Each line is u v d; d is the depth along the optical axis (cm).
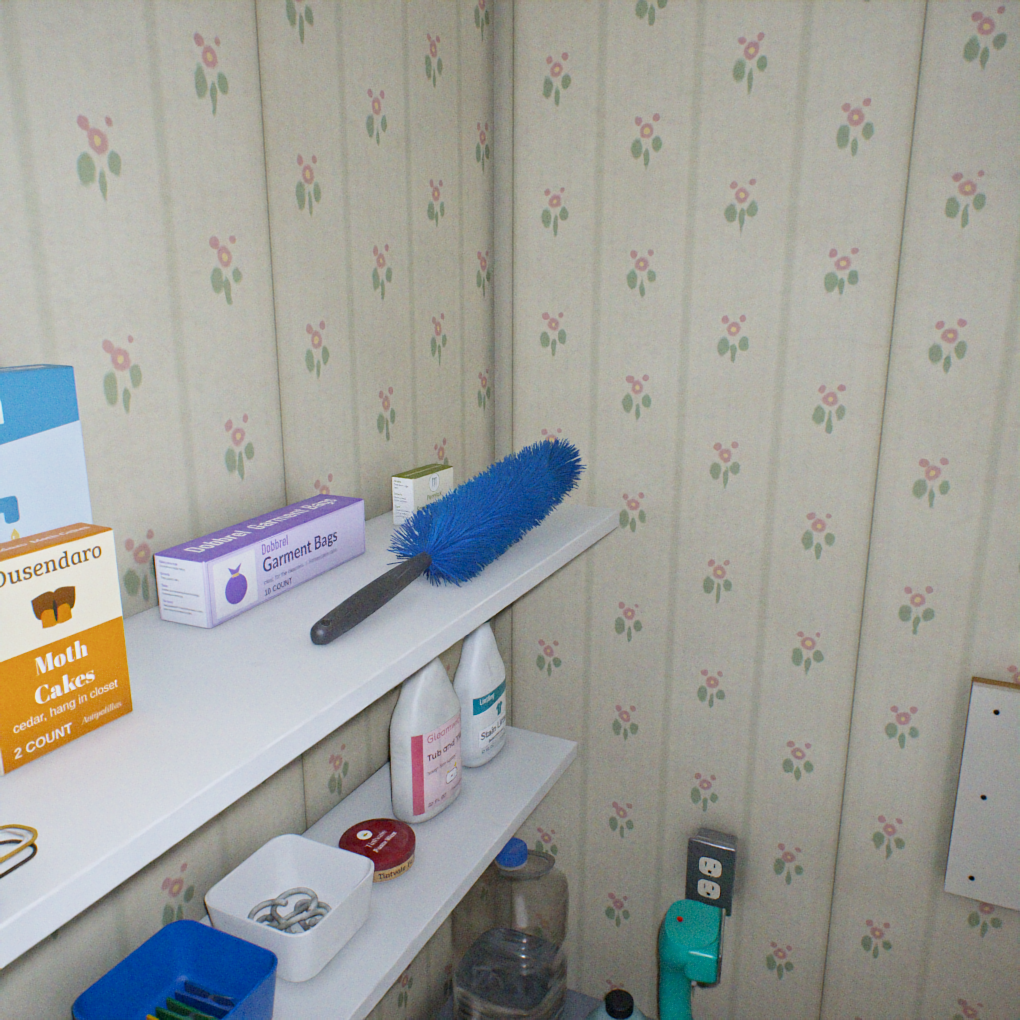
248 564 79.6
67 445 64.3
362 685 66.2
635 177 121.3
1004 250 105.0
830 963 134.9
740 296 118.9
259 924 82.0
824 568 122.2
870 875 129.1
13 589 52.7
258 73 85.7
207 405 84.6
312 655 70.9
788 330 117.3
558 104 123.6
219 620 76.8
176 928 82.2
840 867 130.8
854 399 115.7
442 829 106.2
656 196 120.7
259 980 79.5
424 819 107.1
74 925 77.4
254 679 66.6
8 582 52.3
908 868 126.5
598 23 118.9
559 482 103.1
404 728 103.9
